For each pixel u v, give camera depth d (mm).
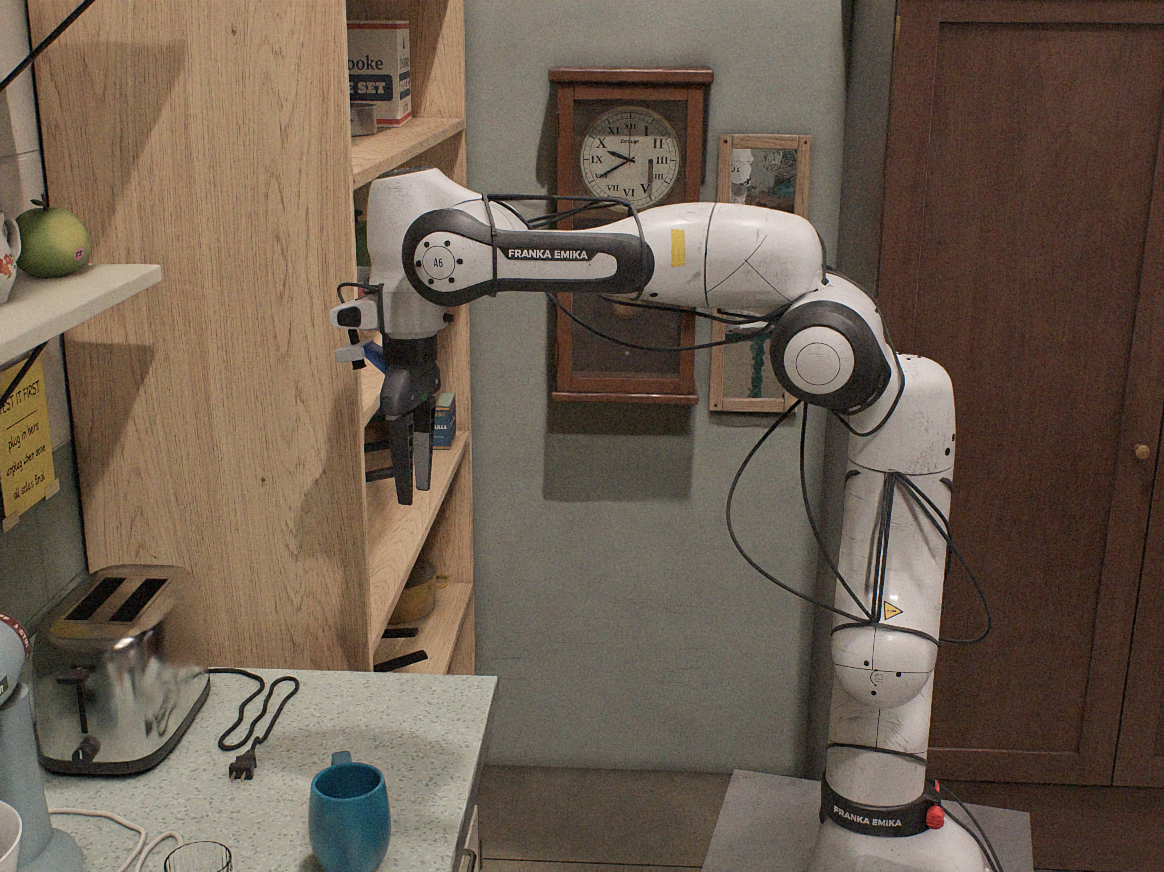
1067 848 2795
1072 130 2363
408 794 1650
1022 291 2451
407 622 3012
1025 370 2493
